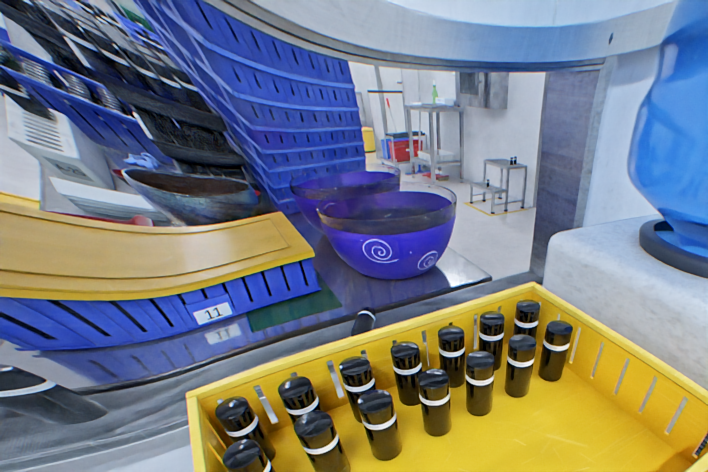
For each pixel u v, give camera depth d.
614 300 0.475
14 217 0.665
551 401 0.421
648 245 0.474
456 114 4.163
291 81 0.931
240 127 1.124
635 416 0.400
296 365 0.352
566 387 0.439
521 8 0.423
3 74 1.266
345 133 1.040
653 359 0.355
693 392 0.328
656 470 0.353
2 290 0.521
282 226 0.759
